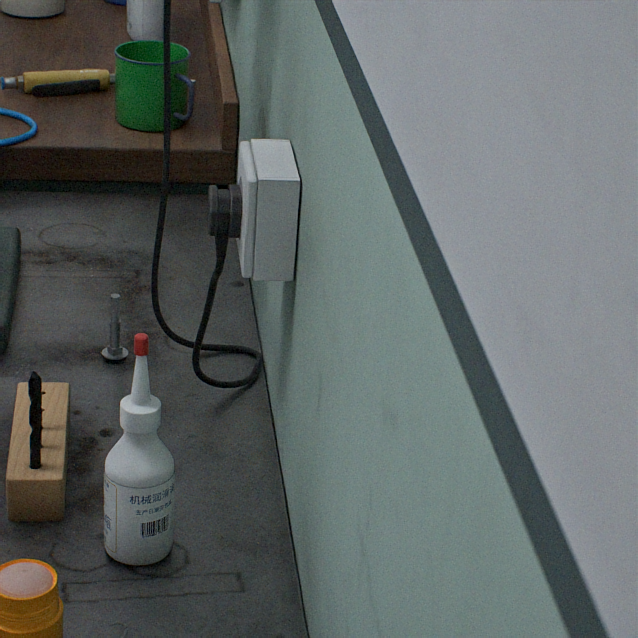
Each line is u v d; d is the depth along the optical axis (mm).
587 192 441
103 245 1621
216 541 1157
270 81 1387
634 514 398
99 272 1562
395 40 753
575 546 449
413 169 704
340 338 932
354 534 870
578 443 447
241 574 1122
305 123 1119
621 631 408
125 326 1460
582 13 447
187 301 1516
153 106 1778
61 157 1741
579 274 448
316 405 1043
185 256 1611
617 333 413
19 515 1158
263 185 1129
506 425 530
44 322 1455
